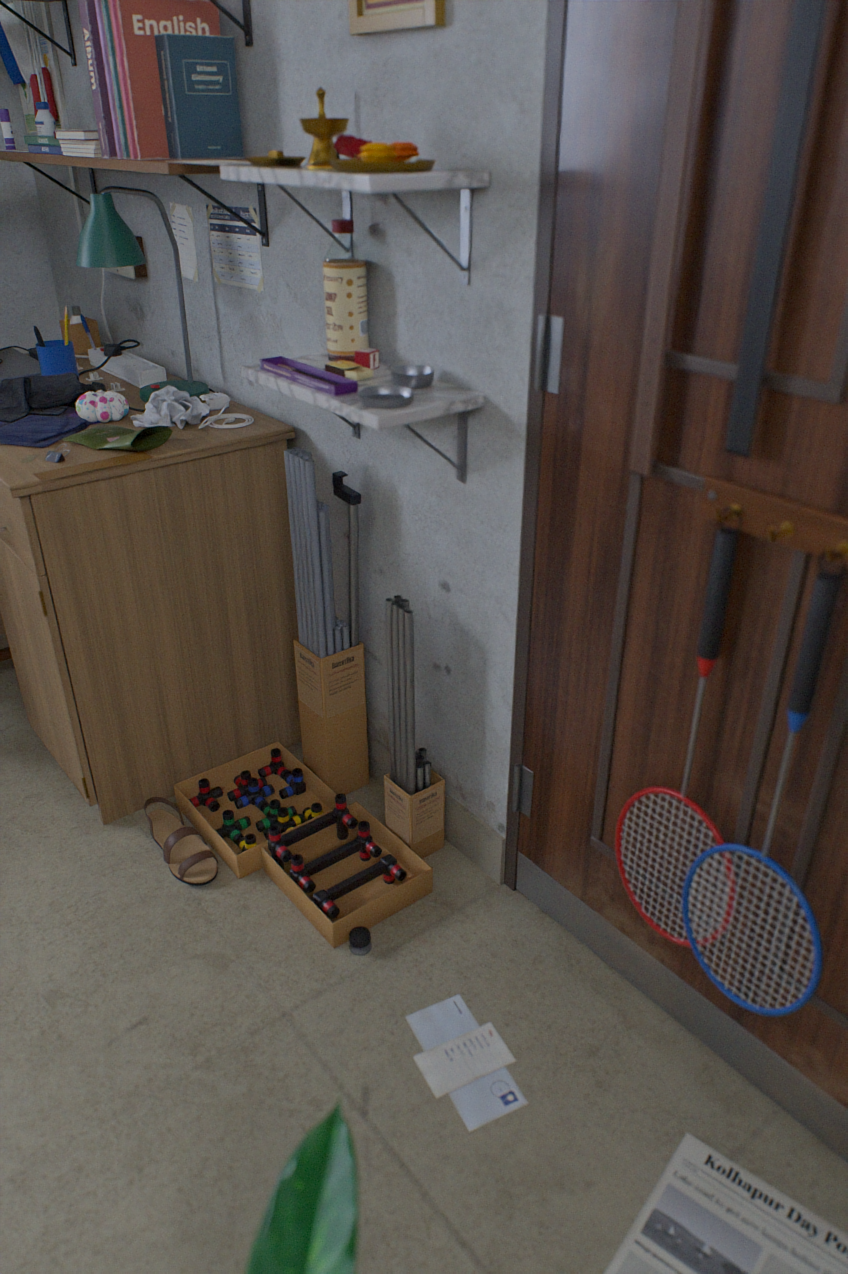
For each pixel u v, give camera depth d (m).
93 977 1.583
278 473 1.863
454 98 1.259
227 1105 1.377
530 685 1.524
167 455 1.689
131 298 2.324
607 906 1.541
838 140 0.887
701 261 1.041
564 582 1.383
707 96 0.977
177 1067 1.432
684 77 0.966
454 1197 1.259
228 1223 1.229
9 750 2.156
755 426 1.051
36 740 2.191
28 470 1.605
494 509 1.458
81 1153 1.313
